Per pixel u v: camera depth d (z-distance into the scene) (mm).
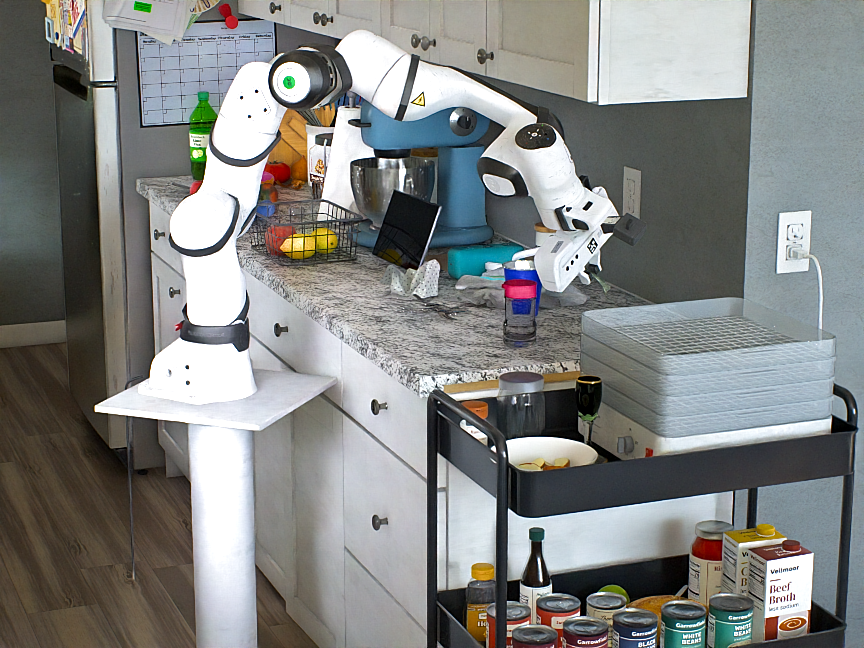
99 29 5080
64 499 5249
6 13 6672
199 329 3328
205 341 3328
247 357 3381
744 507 3455
